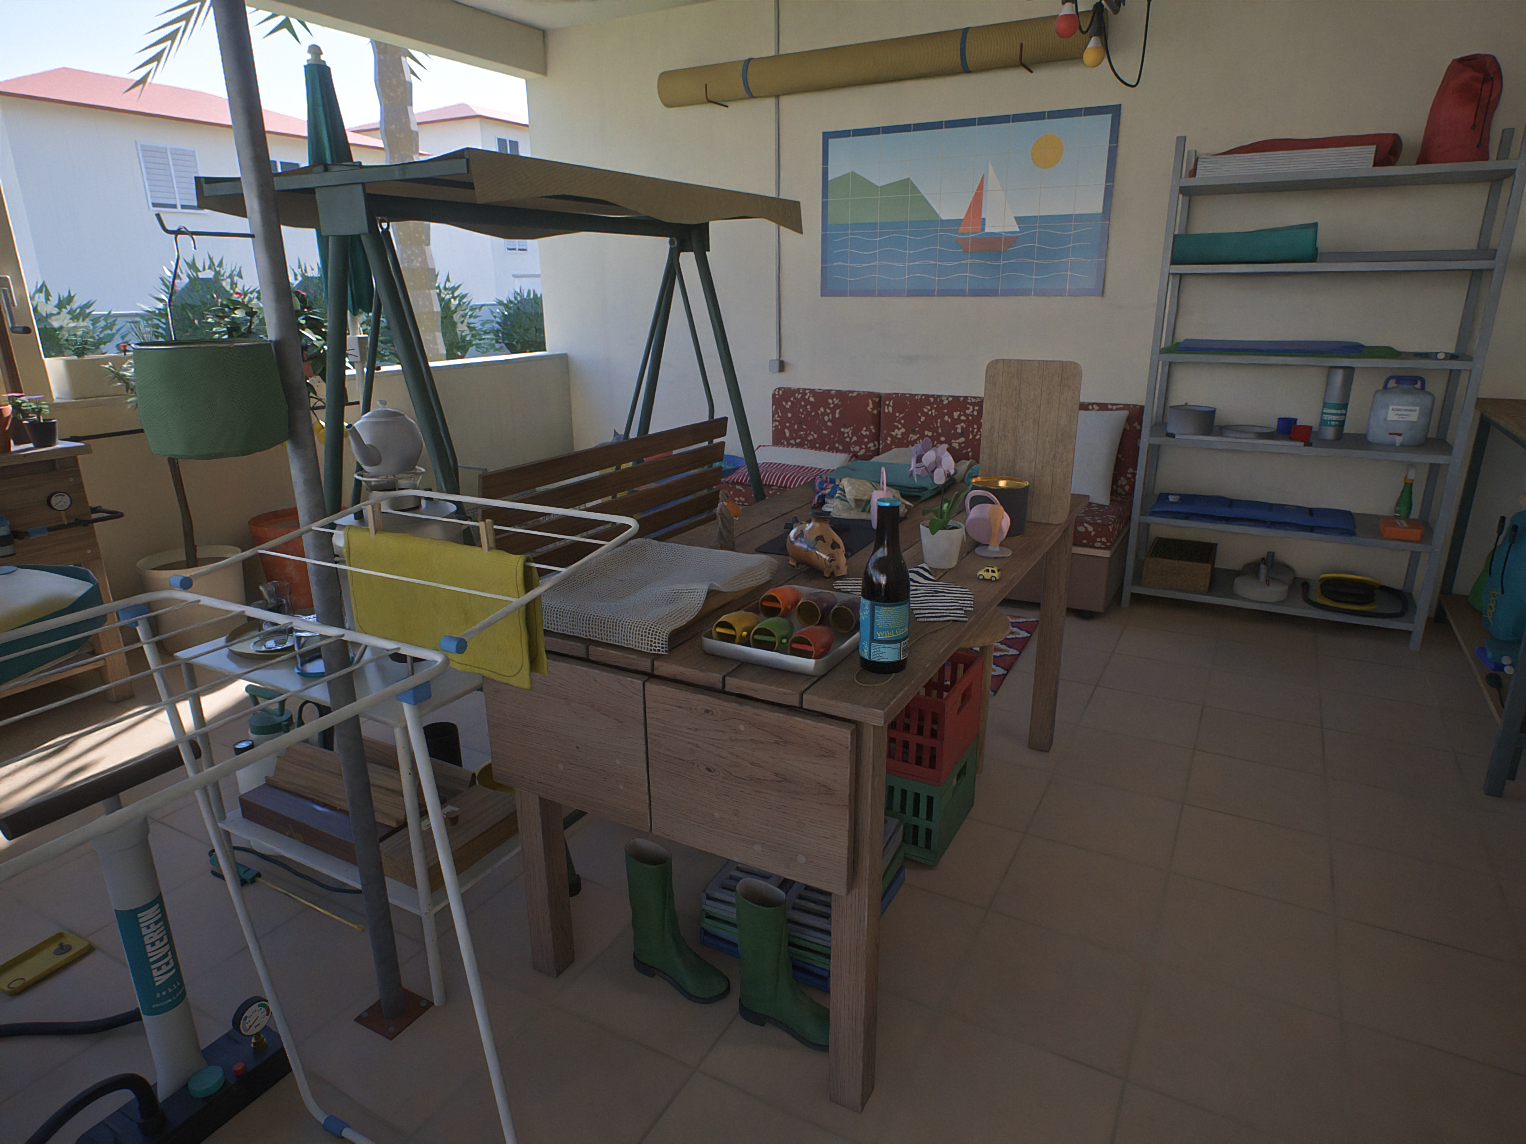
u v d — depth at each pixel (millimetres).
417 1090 1548
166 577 3280
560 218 2293
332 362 1935
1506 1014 1690
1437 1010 1701
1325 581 3563
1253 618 3692
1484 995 1735
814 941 1743
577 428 5562
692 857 2175
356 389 4228
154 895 1413
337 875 1775
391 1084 1560
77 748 2718
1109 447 3824
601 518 1304
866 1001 1434
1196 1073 1569
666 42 4603
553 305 5395
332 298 1880
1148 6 2097
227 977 1807
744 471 4328
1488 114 3009
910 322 4393
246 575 3888
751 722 1310
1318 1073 1567
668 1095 1535
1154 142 3707
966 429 4256
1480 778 2492
